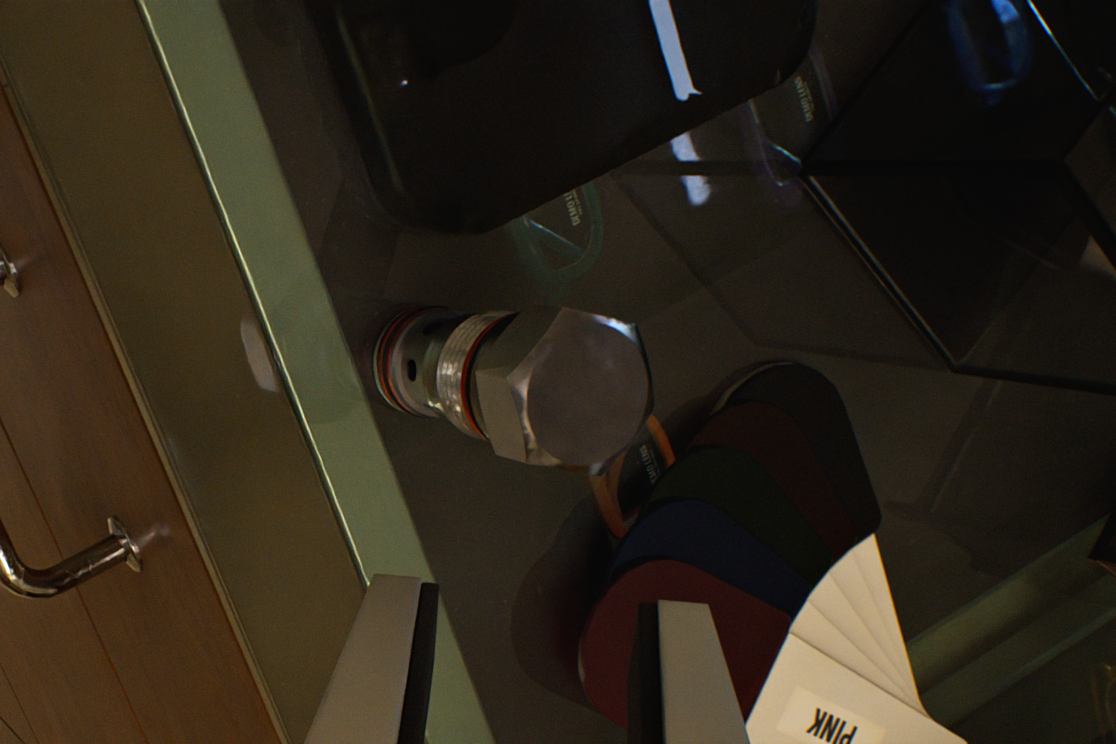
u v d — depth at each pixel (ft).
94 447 1.608
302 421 1.272
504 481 2.111
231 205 1.216
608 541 2.180
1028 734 2.536
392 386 1.223
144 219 1.194
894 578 2.378
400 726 0.548
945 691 2.432
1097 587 2.518
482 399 1.086
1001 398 2.386
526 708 2.190
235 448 1.254
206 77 1.191
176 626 1.660
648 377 1.079
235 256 1.229
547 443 1.060
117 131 1.175
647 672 0.566
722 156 2.136
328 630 1.313
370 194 1.968
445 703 1.366
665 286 2.143
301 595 1.298
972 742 2.496
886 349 2.293
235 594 1.277
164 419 1.229
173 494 1.248
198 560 1.271
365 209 1.970
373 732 0.537
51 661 2.486
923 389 2.331
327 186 1.947
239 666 1.314
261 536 1.276
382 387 1.244
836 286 2.241
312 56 1.909
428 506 2.078
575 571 2.176
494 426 1.085
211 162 1.204
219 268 1.222
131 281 1.200
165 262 1.206
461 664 1.364
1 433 1.988
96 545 1.661
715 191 2.142
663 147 2.102
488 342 1.097
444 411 1.156
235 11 1.866
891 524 2.357
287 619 1.298
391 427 2.038
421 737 0.565
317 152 1.934
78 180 1.172
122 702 2.126
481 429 1.112
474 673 2.150
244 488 1.263
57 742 2.857
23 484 2.018
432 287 2.021
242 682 1.330
